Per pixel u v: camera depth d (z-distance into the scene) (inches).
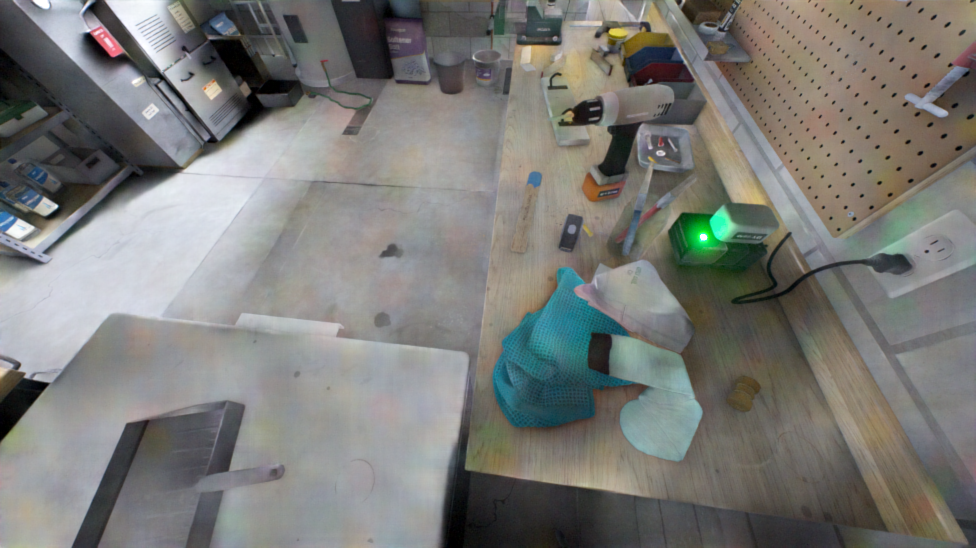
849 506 16.62
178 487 19.59
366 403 22.20
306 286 67.40
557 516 44.19
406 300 64.67
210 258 72.62
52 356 60.18
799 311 21.78
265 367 23.90
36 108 70.84
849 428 18.11
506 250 27.05
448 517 18.87
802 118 22.73
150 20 76.84
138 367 24.21
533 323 22.56
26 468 20.56
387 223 77.06
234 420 21.15
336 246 73.44
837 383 18.96
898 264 16.40
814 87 22.01
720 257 24.18
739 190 28.49
